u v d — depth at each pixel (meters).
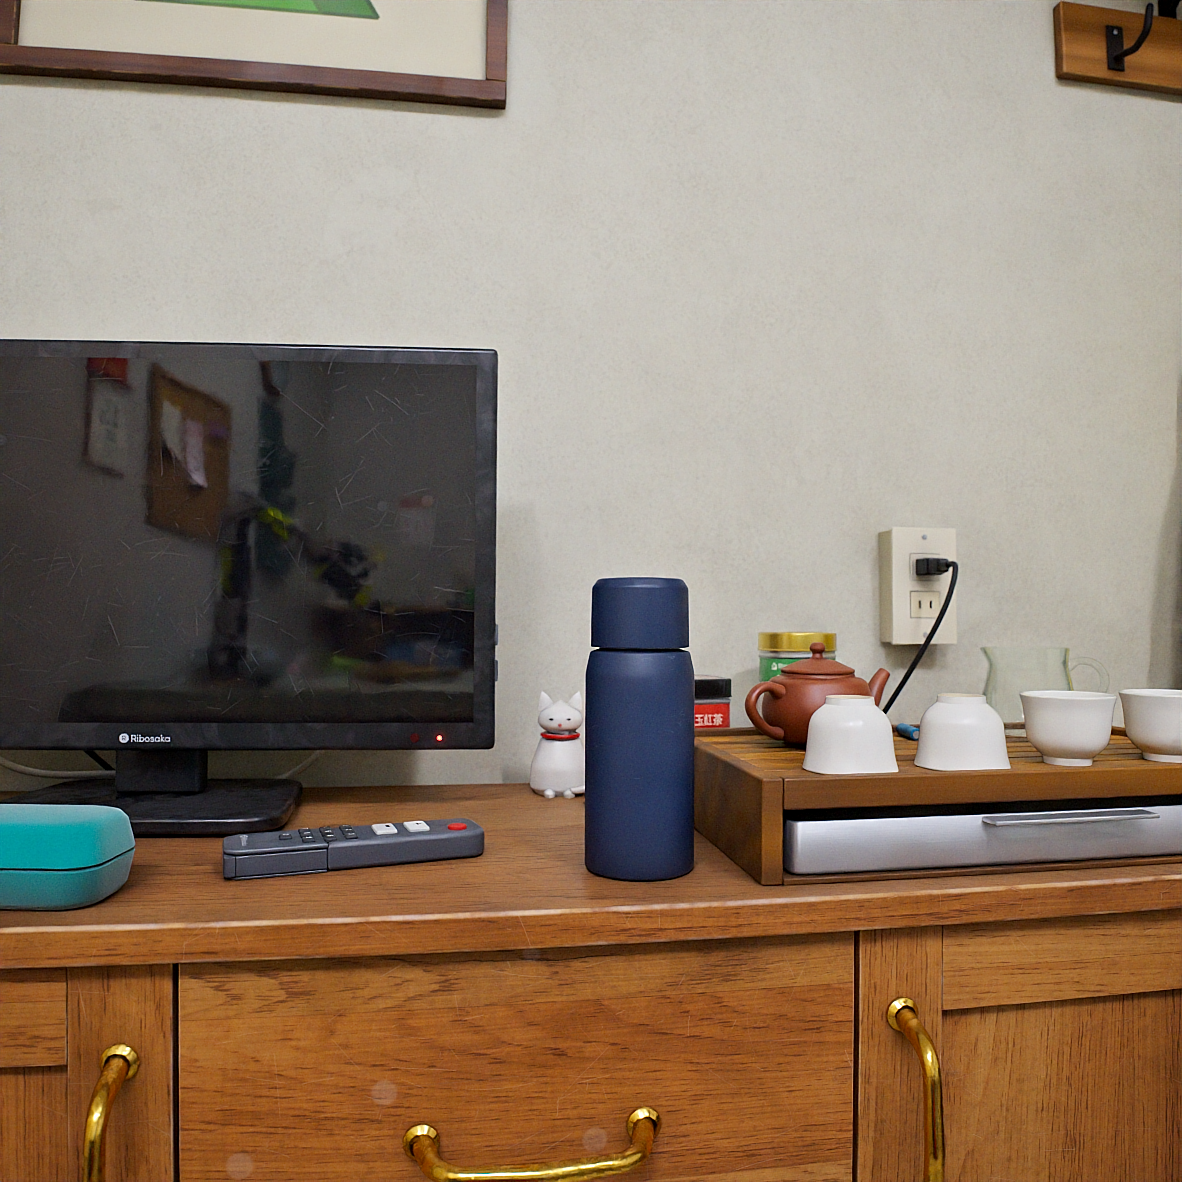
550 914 0.506
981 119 1.032
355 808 0.773
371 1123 0.498
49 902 0.486
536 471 0.938
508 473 0.933
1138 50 1.049
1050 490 1.029
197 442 0.732
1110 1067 0.579
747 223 0.983
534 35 0.953
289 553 0.735
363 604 0.739
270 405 0.738
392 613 0.740
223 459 0.733
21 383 0.721
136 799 0.721
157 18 0.884
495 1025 0.511
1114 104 1.061
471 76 0.931
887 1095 0.546
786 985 0.538
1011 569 1.018
